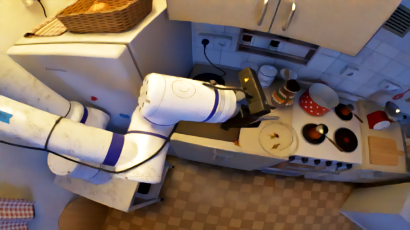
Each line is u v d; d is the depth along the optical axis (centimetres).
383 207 88.0
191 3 43.8
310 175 138.4
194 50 103.7
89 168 63.0
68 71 46.1
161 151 38.5
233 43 91.3
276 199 147.0
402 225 70.3
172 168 161.4
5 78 30.6
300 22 41.7
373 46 63.1
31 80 39.2
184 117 34.4
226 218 138.5
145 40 45.3
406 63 61.4
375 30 33.8
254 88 34.2
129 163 34.4
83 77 48.2
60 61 41.1
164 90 30.1
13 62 32.5
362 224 119.4
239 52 97.0
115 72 42.3
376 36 57.5
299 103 101.5
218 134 89.1
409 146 99.0
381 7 26.2
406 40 50.0
